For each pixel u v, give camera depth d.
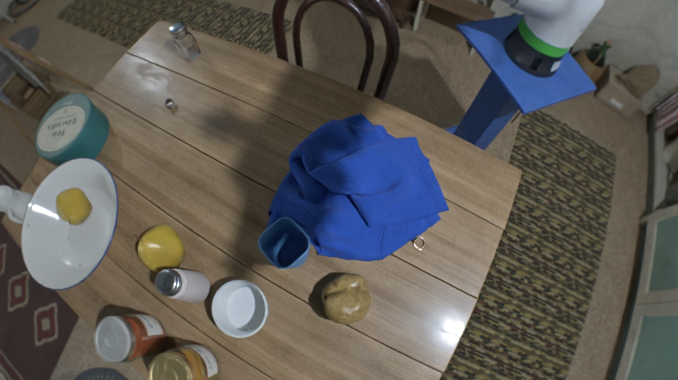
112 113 0.635
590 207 1.321
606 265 1.225
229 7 1.795
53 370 1.074
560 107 1.526
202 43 0.698
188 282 0.435
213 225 0.544
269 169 0.579
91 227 0.537
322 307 0.497
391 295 0.502
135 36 1.748
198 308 0.495
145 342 0.412
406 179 0.539
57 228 0.523
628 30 1.241
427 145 0.593
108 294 0.499
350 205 0.545
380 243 0.529
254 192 0.564
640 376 0.857
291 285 0.509
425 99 1.525
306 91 0.637
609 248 1.253
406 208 0.545
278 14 0.710
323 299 0.470
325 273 0.516
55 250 0.503
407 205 0.546
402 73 1.582
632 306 1.128
